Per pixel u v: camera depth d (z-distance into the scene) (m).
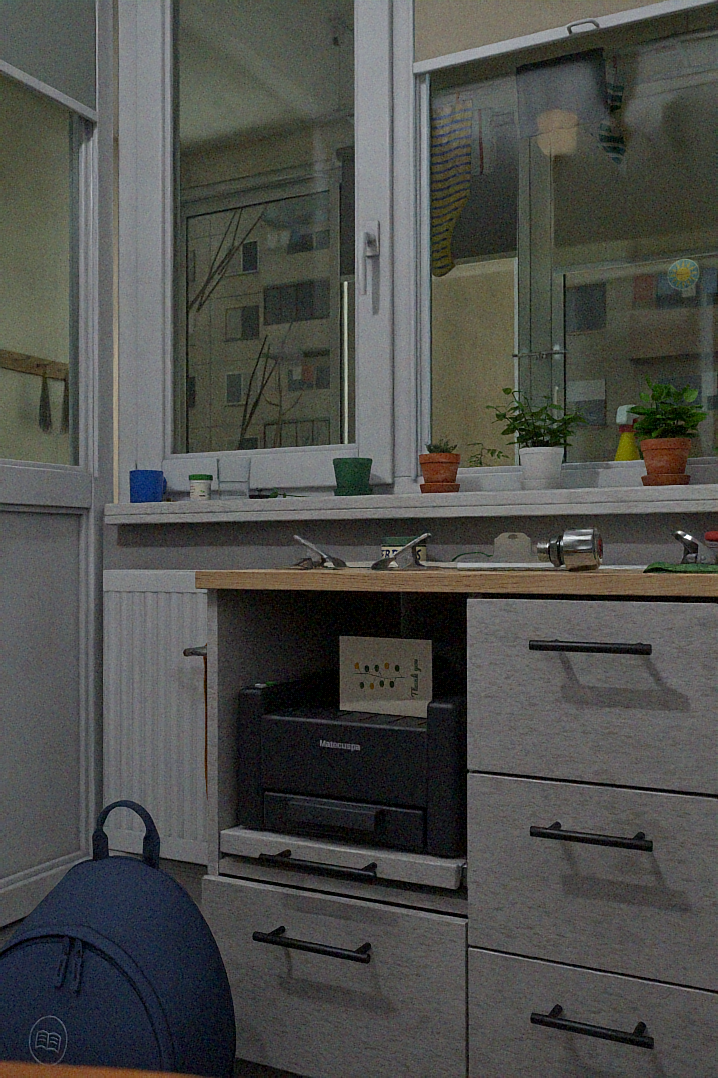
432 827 1.313
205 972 1.204
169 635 2.153
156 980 1.152
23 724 2.206
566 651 1.161
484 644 1.249
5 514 2.166
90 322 2.364
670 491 1.718
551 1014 1.177
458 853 1.305
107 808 1.292
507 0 1.996
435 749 1.312
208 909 1.436
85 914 1.208
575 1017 1.194
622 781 1.171
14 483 2.152
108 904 1.218
